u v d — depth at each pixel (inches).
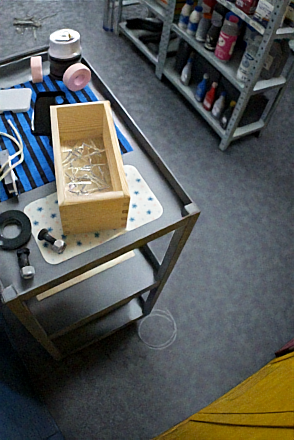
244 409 32.57
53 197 27.53
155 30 91.30
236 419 30.45
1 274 23.98
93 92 34.11
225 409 38.23
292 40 102.29
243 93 62.89
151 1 77.16
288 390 29.70
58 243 24.69
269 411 26.24
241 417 30.07
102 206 23.58
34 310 37.25
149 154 30.66
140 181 29.18
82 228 25.62
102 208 23.81
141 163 30.19
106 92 33.47
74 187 27.77
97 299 38.75
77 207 23.03
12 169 26.95
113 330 49.73
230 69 65.26
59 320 37.06
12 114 31.58
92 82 34.89
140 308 53.59
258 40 55.25
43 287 23.21
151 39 87.67
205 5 68.70
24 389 40.97
